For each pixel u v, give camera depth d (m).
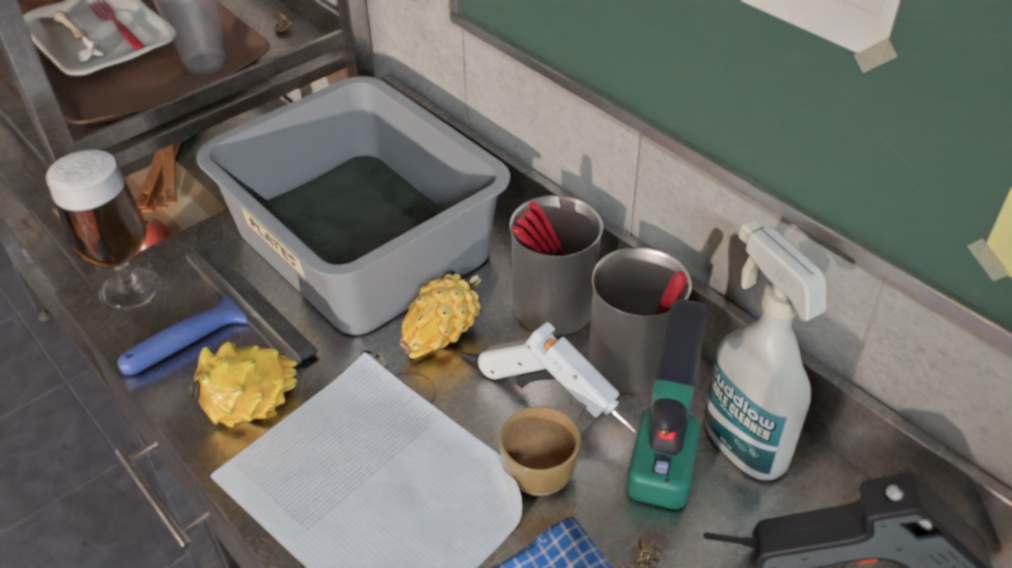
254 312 1.143
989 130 0.699
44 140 1.125
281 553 0.926
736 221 0.973
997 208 0.724
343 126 1.308
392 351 1.112
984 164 0.715
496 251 1.233
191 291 1.188
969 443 0.877
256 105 1.335
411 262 1.100
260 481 0.984
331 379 1.082
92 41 1.357
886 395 0.929
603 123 1.062
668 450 0.952
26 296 2.442
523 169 1.209
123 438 2.116
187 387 1.077
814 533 0.861
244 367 0.996
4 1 1.011
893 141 0.767
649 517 0.949
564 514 0.953
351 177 1.307
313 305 1.159
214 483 0.985
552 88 1.103
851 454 0.983
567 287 1.070
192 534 1.543
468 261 1.183
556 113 1.120
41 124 1.109
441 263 1.144
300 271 1.114
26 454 2.089
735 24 0.833
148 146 1.254
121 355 1.088
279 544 0.933
